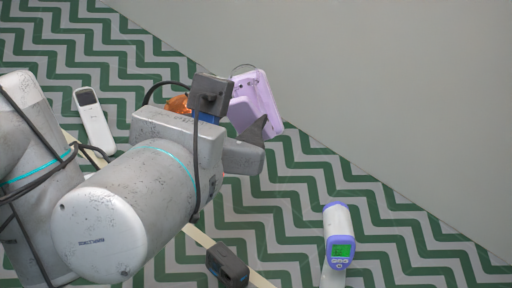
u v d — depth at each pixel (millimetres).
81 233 813
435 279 1402
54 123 882
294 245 1425
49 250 864
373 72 1391
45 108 874
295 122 1596
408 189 1493
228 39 1589
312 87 1509
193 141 894
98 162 1511
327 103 1507
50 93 1612
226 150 1003
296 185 1510
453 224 1468
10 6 1764
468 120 1316
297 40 1467
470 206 1417
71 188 875
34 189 853
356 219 1470
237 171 1012
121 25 1752
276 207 1474
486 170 1349
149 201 823
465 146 1350
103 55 1690
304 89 1526
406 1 1266
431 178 1440
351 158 1547
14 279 1345
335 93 1479
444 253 1438
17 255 874
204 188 917
